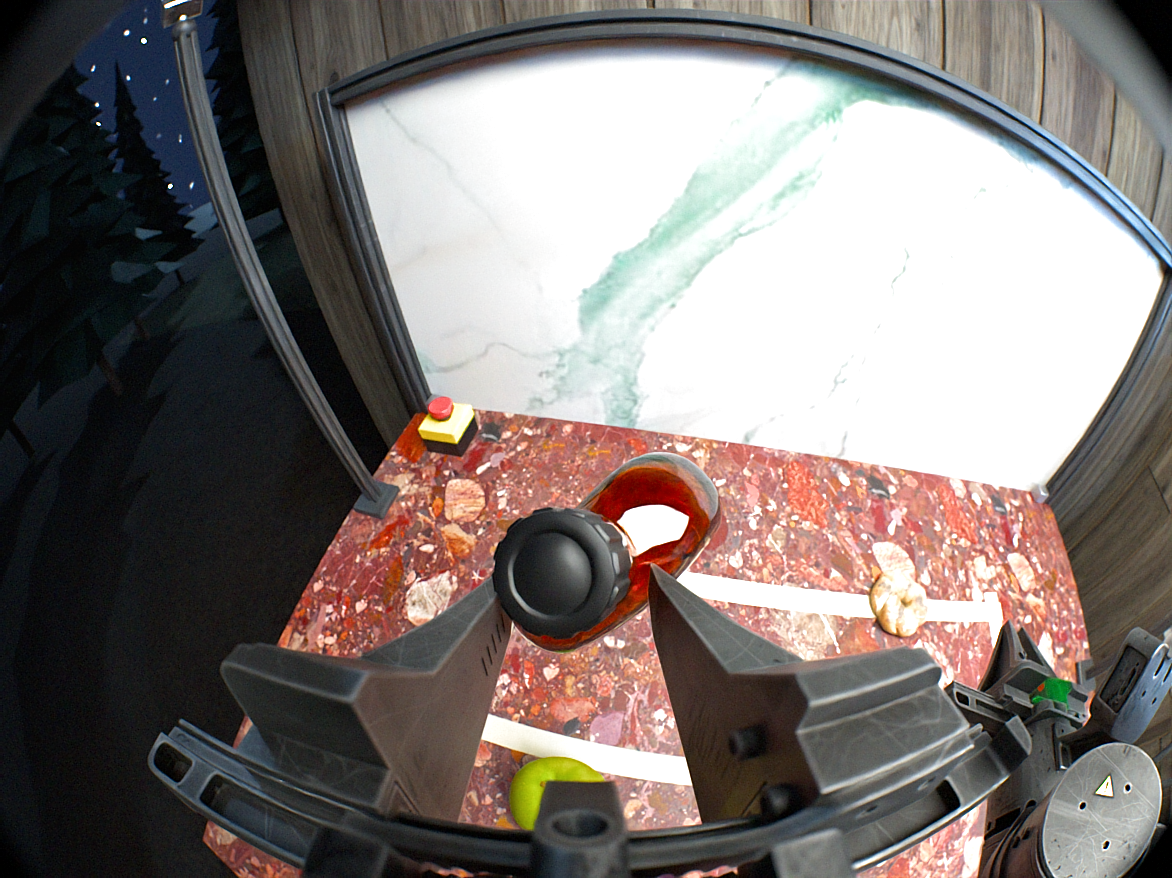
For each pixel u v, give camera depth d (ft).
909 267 1.120
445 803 0.203
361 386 3.054
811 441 1.892
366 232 1.569
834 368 1.564
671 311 1.624
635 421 2.135
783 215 1.189
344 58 1.186
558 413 2.240
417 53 0.913
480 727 0.278
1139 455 1.035
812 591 1.456
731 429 1.994
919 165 0.832
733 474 1.912
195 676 3.665
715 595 1.511
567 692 1.307
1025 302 0.926
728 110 0.974
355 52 1.165
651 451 2.056
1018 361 1.111
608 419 2.176
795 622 1.381
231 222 0.860
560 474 2.002
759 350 1.630
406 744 0.172
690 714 0.260
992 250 0.885
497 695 1.309
